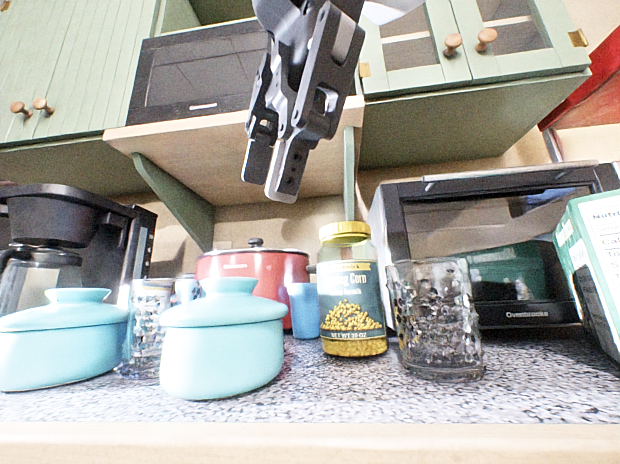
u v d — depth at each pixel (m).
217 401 0.176
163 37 0.589
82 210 0.512
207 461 0.124
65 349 0.229
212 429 0.136
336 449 0.119
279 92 0.143
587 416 0.132
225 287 0.218
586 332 0.292
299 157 0.152
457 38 0.509
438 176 0.348
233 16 0.933
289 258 0.530
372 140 0.686
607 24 0.893
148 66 0.568
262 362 0.191
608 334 0.205
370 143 0.699
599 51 0.533
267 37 0.547
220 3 0.891
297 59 0.145
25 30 0.764
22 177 0.786
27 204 0.462
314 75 0.120
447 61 0.537
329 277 0.304
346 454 0.118
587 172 0.367
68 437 0.137
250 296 0.223
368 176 0.844
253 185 0.733
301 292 0.434
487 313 0.332
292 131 0.143
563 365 0.218
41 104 0.617
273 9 0.154
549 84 0.526
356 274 0.294
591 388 0.167
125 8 0.731
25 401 0.195
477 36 0.516
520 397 0.159
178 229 0.879
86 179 0.817
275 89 0.150
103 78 0.659
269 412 0.155
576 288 0.278
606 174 0.363
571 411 0.138
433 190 0.389
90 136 0.633
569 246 0.256
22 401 0.196
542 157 0.788
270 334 0.205
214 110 0.507
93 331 0.248
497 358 0.251
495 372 0.209
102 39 0.705
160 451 0.128
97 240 0.608
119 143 0.516
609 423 0.124
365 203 0.819
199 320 0.178
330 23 0.114
